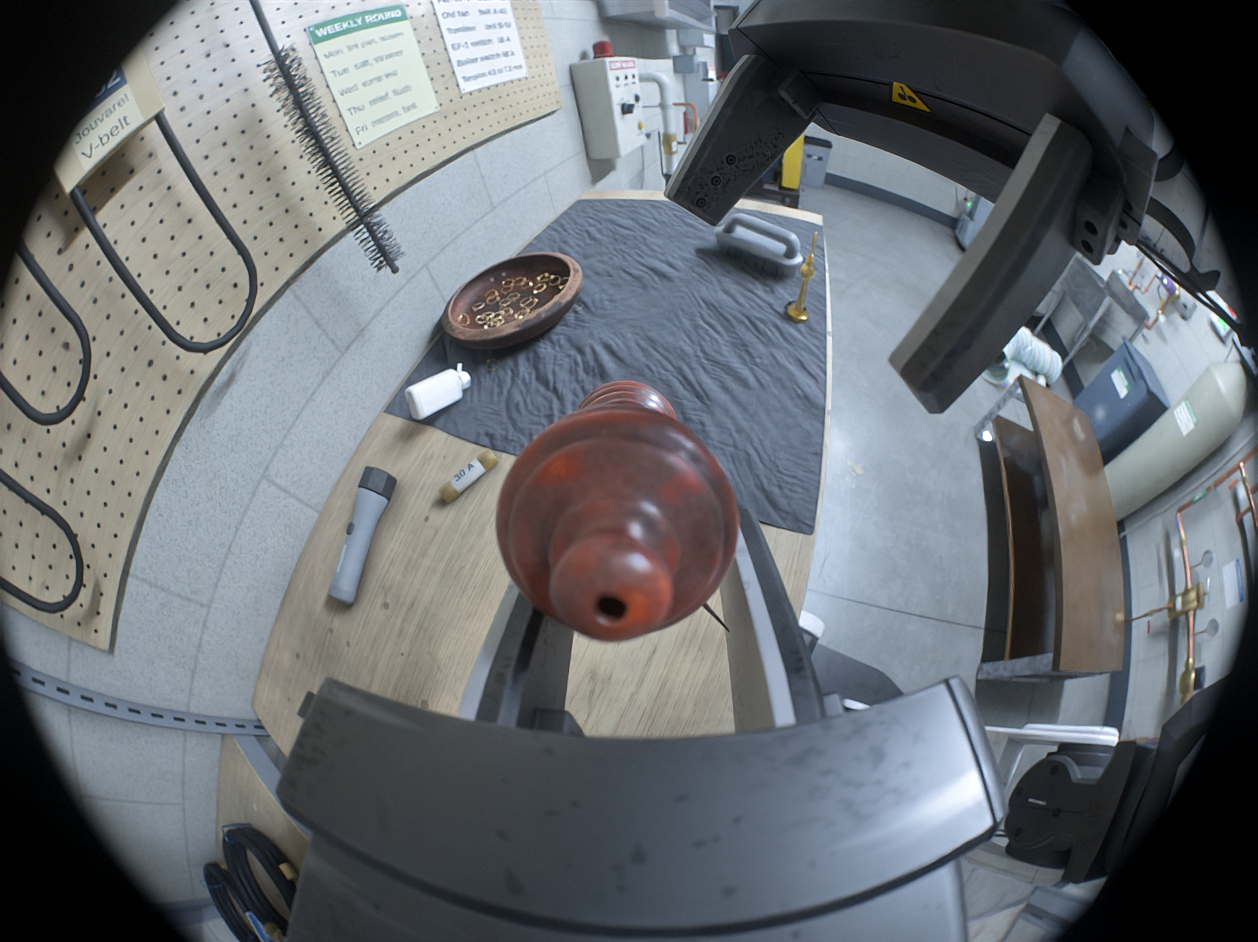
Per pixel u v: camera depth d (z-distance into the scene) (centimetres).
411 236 43.5
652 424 5.2
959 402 135.3
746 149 8.1
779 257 48.8
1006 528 101.9
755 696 5.2
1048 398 81.0
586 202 76.3
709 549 5.2
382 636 32.8
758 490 35.7
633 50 67.7
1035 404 81.1
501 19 28.3
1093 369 96.1
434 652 31.6
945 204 216.8
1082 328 92.6
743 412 40.4
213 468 24.7
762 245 50.9
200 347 17.3
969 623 89.7
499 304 54.7
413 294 48.7
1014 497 92.8
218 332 20.8
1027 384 85.8
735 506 5.4
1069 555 54.0
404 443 45.3
